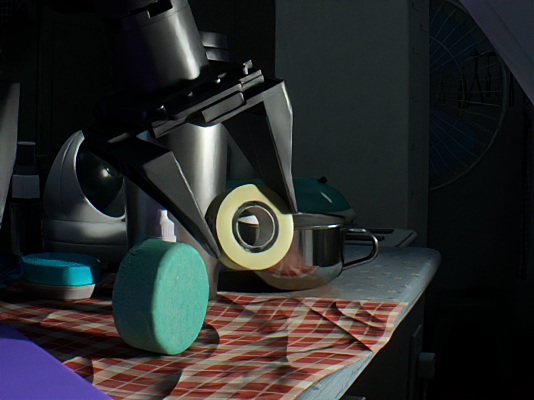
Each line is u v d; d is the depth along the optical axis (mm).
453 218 3116
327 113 1189
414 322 1200
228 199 507
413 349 1161
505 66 3125
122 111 513
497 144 3097
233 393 388
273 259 508
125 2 492
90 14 2989
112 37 504
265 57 3461
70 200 684
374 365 1115
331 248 640
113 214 721
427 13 1338
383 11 1180
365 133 1167
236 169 1028
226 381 408
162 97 503
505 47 257
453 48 1639
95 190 702
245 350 471
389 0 1179
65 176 688
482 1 265
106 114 542
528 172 2678
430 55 1659
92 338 481
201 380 410
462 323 3041
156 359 445
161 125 481
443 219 3129
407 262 766
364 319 545
